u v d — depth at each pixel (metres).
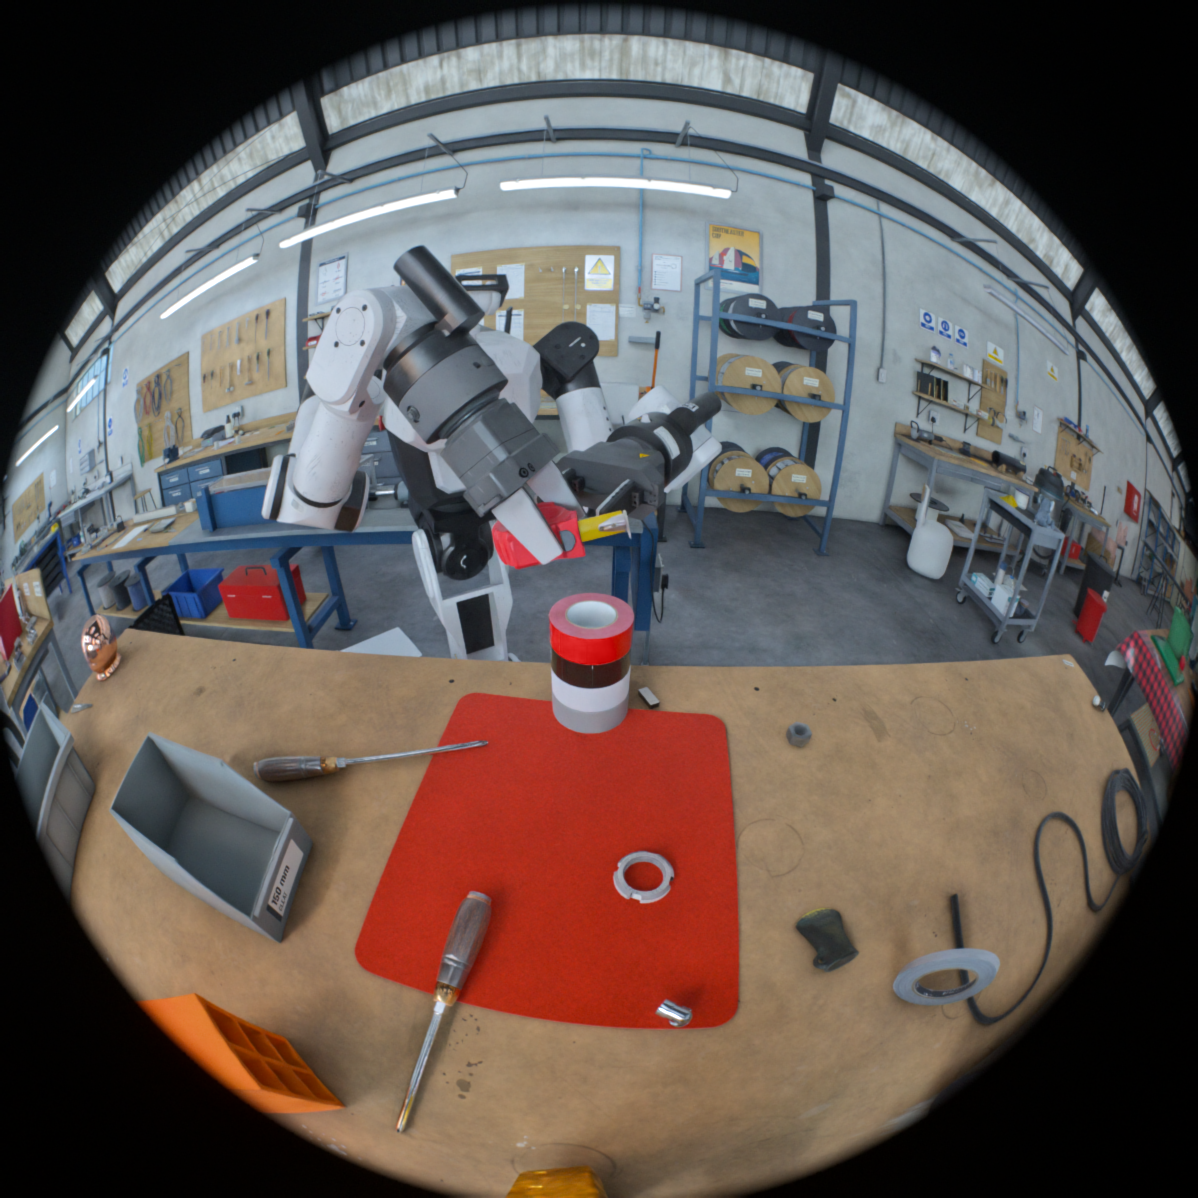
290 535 1.773
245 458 3.348
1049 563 3.727
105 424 3.102
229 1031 0.124
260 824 0.433
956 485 3.748
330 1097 0.145
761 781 0.552
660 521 3.325
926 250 2.493
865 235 2.577
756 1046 0.263
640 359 3.404
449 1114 0.183
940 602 2.794
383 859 0.439
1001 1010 0.152
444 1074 0.231
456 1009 0.302
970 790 0.490
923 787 0.513
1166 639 0.734
